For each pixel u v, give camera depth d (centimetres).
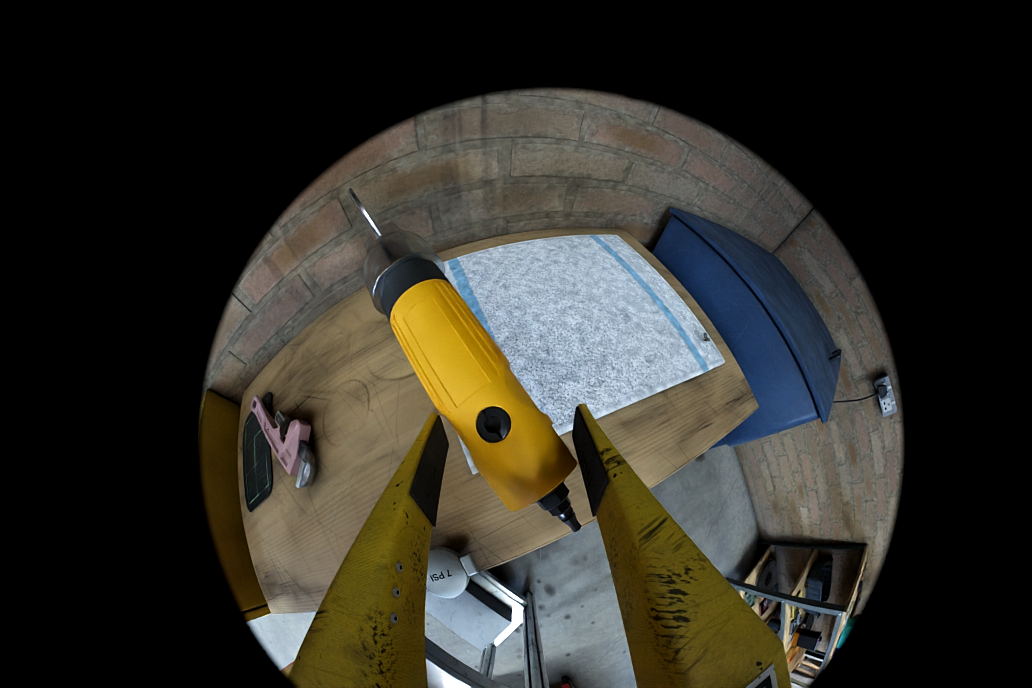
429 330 8.1
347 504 17.1
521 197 21.9
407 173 10.4
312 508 16.0
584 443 8.6
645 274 28.4
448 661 24.8
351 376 19.9
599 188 22.6
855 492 36.1
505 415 8.4
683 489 106.7
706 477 110.0
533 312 23.5
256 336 12.3
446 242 25.1
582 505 20.2
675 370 24.3
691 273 31.9
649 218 31.1
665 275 29.9
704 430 23.6
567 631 85.0
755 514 109.0
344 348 20.4
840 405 41.2
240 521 11.8
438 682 20.8
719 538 103.4
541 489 8.6
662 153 13.6
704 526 103.8
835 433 46.7
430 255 8.5
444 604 61.0
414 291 7.8
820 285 29.3
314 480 16.7
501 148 12.0
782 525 86.6
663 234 31.2
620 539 5.7
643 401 23.2
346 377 19.7
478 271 24.4
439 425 8.8
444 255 25.4
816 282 30.4
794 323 21.5
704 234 23.2
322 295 18.9
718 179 16.6
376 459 18.6
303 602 12.3
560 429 20.9
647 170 18.2
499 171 16.0
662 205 27.2
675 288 29.3
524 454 8.5
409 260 7.9
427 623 77.1
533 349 22.4
